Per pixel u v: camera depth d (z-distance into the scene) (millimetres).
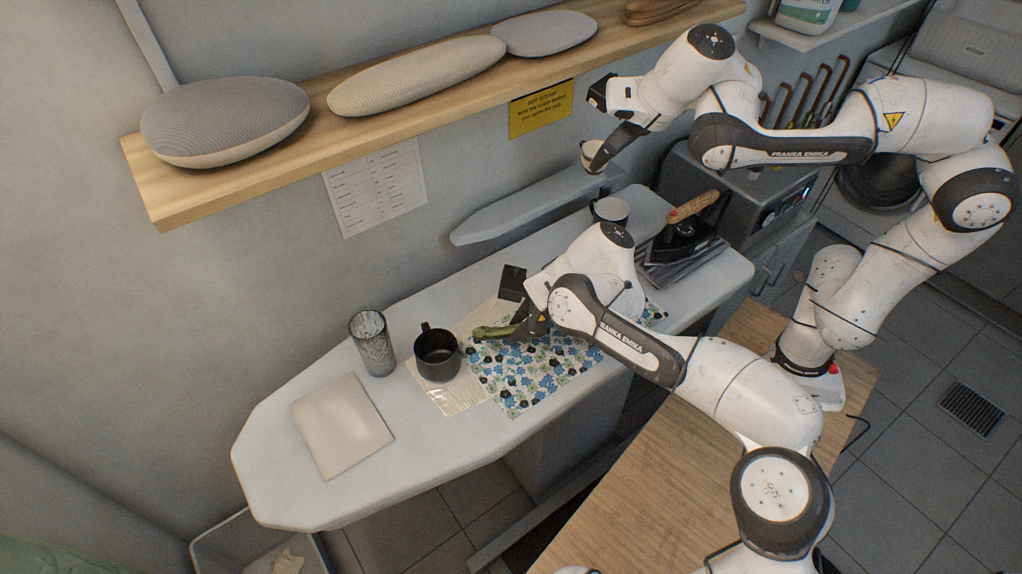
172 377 1127
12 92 682
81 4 670
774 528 560
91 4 675
